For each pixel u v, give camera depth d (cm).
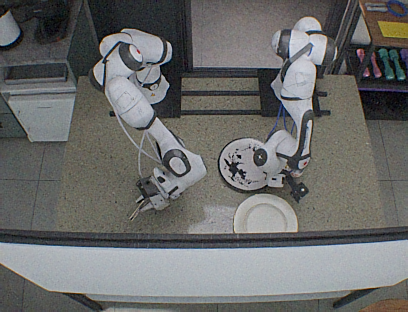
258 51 322.9
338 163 189.5
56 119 255.6
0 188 267.7
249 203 178.5
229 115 201.4
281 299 213.6
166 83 206.2
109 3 226.7
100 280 135.2
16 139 285.9
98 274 126.4
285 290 153.8
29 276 136.1
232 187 184.0
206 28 334.5
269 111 199.4
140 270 119.5
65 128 265.3
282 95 147.3
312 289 154.9
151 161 189.9
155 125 157.1
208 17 340.7
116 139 195.2
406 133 288.8
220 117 200.9
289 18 341.2
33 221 257.1
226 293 155.9
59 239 102.1
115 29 245.8
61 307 231.8
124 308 232.8
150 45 165.6
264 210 178.1
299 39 139.6
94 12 231.6
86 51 243.5
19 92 240.1
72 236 101.6
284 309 232.8
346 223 175.9
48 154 280.2
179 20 239.7
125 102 139.6
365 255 109.9
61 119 255.7
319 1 352.9
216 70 312.9
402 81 249.1
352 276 136.1
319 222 176.3
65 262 113.4
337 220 176.6
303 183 184.9
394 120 294.0
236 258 106.9
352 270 127.0
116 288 148.0
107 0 227.5
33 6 185.9
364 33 251.3
